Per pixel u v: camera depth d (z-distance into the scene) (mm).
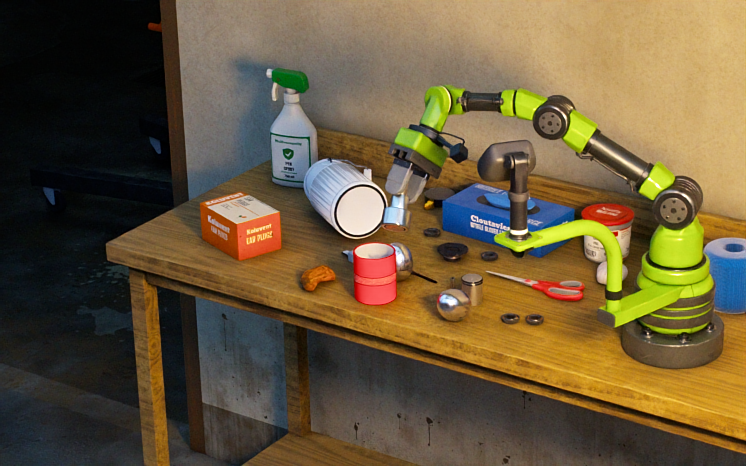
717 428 3377
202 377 4954
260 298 3873
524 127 4152
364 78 4345
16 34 8272
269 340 4780
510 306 3758
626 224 3895
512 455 4476
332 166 4102
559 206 4028
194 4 4547
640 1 3896
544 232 3256
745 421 3341
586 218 3904
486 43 4133
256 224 3966
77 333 5695
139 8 8576
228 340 4858
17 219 6469
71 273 6074
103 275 6057
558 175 4145
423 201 4236
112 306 5855
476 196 4084
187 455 5045
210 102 4623
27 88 7647
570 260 3944
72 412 5264
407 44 4248
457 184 4250
